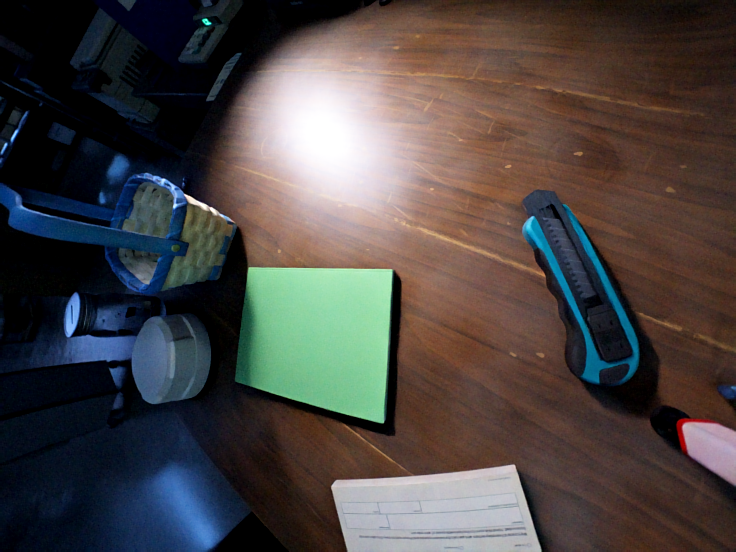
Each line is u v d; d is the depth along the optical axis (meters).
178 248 0.272
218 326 0.359
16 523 2.058
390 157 0.305
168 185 0.278
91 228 0.187
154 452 1.472
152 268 0.342
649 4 0.223
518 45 0.271
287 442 0.282
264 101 0.428
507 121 0.259
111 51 0.870
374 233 0.292
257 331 0.316
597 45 0.236
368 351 0.257
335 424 0.265
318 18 0.428
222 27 0.578
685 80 0.200
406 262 0.271
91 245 2.425
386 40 0.350
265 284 0.325
